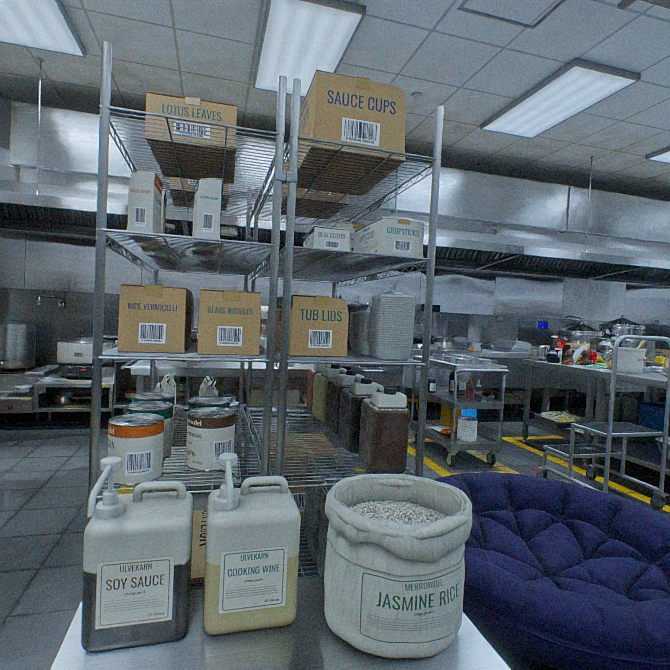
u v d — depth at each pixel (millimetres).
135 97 4346
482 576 1365
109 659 969
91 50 3581
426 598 986
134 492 1087
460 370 3241
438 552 981
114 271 4854
